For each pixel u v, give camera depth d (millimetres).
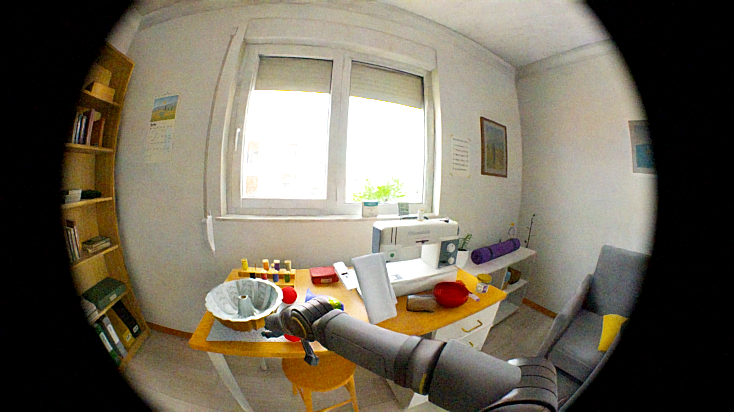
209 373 678
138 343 543
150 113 741
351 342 200
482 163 1442
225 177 1021
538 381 74
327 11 1002
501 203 1584
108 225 601
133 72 615
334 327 226
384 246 722
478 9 866
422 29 1195
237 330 438
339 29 1047
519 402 65
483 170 1445
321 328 232
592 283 653
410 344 169
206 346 344
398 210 1282
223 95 899
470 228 1477
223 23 808
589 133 874
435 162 1394
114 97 527
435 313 612
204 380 608
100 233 565
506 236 1662
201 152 897
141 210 778
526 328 1093
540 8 567
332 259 1170
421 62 1246
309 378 545
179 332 868
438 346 156
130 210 743
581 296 605
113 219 621
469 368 119
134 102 673
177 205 871
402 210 1282
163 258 846
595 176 863
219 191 951
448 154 1347
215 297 498
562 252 1158
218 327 437
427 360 143
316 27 1004
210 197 936
